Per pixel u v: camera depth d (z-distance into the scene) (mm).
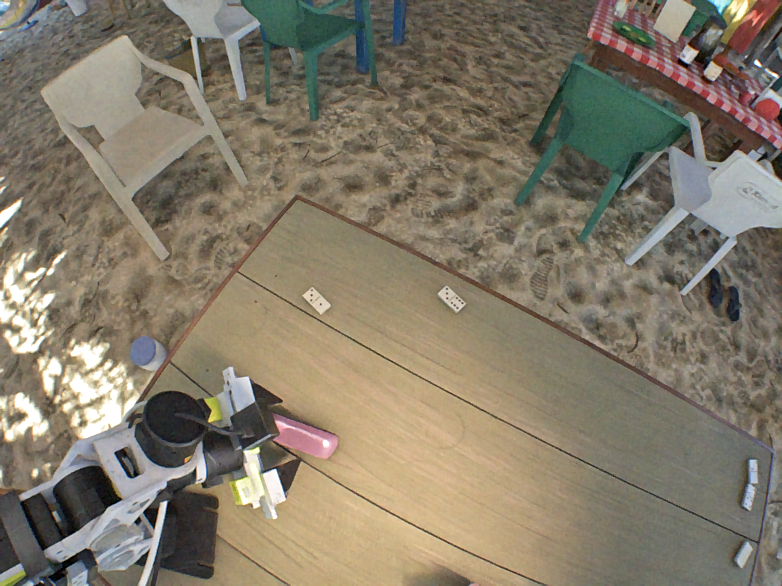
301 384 545
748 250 1650
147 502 261
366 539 448
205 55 2322
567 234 1614
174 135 1265
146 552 357
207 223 1589
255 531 445
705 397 1262
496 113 2000
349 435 514
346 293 614
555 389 548
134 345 1210
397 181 1715
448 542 455
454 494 478
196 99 1196
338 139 1839
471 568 429
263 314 594
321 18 1735
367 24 1674
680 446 498
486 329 592
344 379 551
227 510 455
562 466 493
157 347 1239
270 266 634
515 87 2154
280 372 552
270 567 422
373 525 457
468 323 596
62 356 1270
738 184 918
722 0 2919
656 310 1447
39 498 213
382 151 1803
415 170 1748
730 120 1133
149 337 1229
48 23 3234
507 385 551
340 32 1649
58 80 1006
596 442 508
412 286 623
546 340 585
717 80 1157
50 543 194
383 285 623
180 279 1457
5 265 1467
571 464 494
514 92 2124
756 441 490
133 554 326
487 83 2148
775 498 1027
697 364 1327
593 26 1221
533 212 1661
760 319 1439
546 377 557
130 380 1253
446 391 552
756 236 1707
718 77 1177
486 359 569
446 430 520
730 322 1428
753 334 1401
